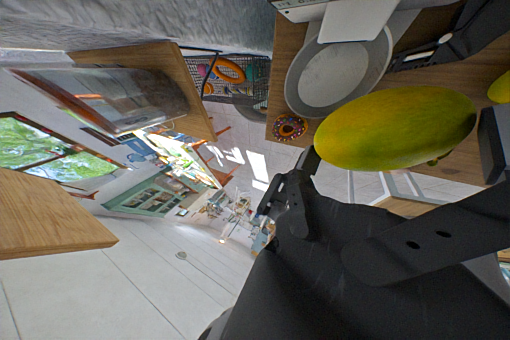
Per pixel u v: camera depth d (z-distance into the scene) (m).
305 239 0.061
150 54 0.186
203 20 0.174
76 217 0.233
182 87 0.216
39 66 1.161
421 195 0.664
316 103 0.232
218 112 1.321
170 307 1.125
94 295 0.925
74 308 0.799
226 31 0.210
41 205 0.218
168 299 1.195
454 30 0.117
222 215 7.484
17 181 0.255
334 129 0.069
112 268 1.228
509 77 0.120
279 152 1.463
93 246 0.195
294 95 0.226
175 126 0.360
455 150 0.212
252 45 0.279
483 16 0.105
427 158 0.055
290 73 0.187
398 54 0.142
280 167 1.746
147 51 0.184
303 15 0.136
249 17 0.237
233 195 5.577
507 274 1.305
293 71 0.187
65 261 1.068
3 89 1.078
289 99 0.222
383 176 0.450
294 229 0.061
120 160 2.042
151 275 1.384
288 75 0.188
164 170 2.766
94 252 1.312
